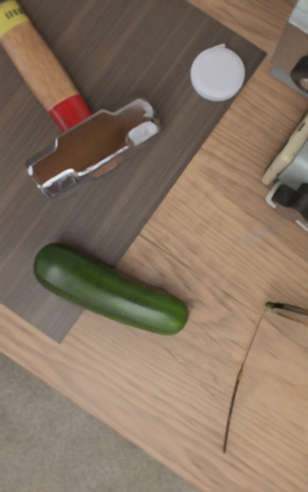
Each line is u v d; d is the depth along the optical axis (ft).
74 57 2.020
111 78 2.012
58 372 1.914
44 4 2.039
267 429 1.897
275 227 1.965
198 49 2.024
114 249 1.952
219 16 2.041
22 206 1.966
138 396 1.906
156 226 1.964
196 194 1.976
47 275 1.770
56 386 1.909
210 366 1.917
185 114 2.000
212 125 1.996
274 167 1.703
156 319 1.797
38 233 1.957
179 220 1.966
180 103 2.004
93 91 2.008
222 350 1.922
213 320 1.932
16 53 1.913
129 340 1.925
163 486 4.770
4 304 1.932
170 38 2.028
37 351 1.920
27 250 1.951
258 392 1.909
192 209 1.970
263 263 1.952
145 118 1.843
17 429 4.814
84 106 1.899
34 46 1.910
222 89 1.965
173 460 1.886
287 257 1.954
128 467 4.785
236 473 1.882
